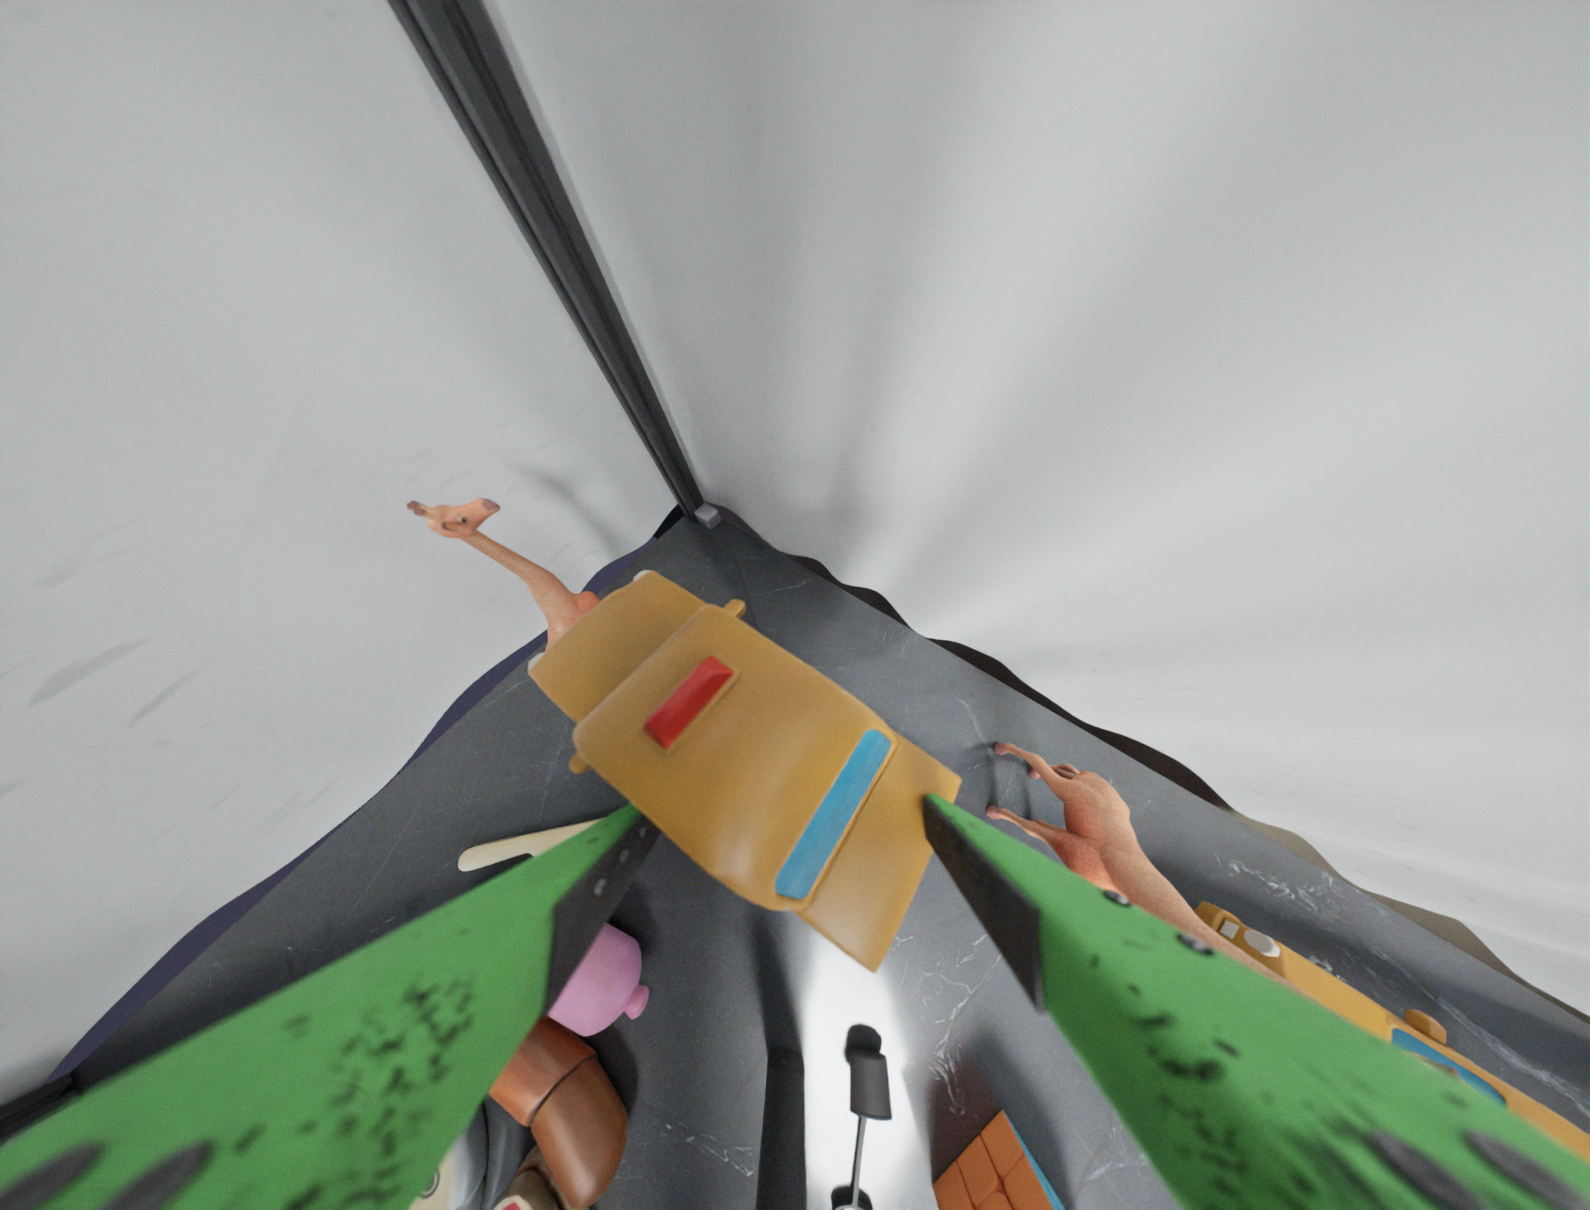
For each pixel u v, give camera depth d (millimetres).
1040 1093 178
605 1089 171
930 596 228
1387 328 58
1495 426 65
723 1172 168
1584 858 123
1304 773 177
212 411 113
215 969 201
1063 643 202
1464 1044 184
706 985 196
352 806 229
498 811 232
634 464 265
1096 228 75
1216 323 70
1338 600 103
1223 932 182
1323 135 52
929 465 150
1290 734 150
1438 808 146
